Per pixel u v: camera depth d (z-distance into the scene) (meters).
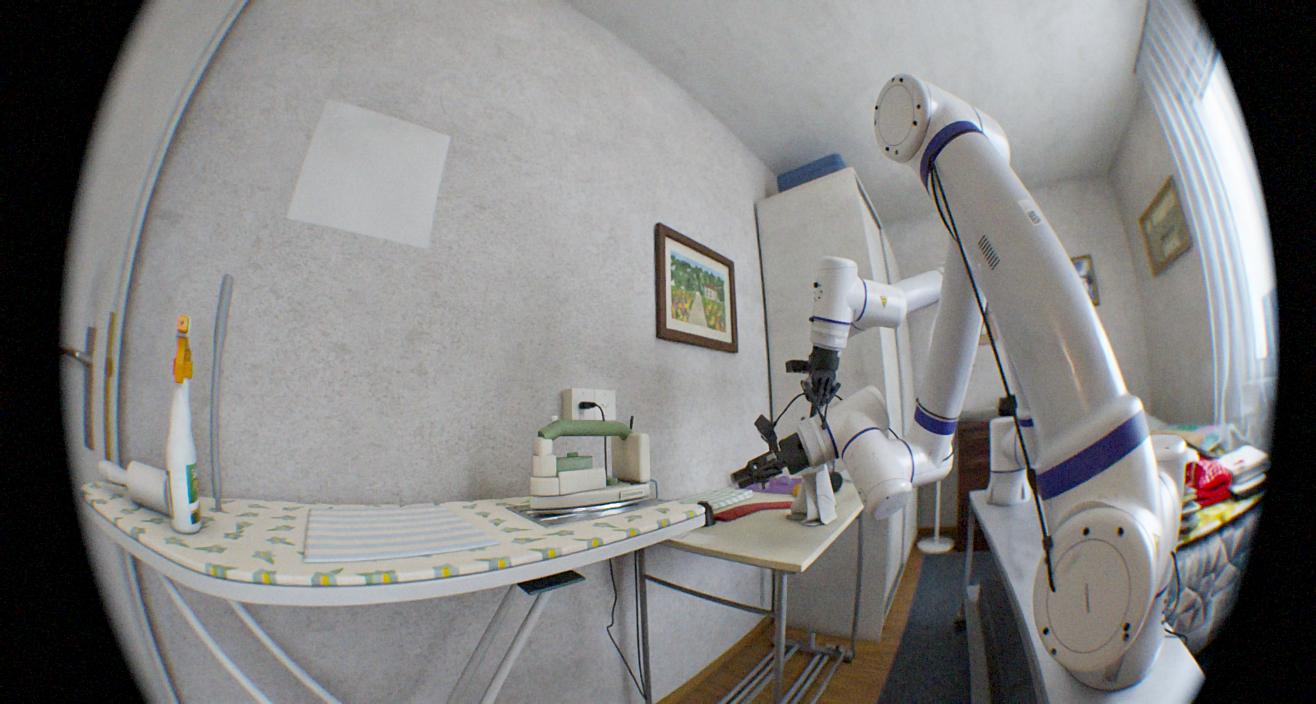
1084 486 0.183
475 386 0.805
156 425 0.191
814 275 1.731
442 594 0.311
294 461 0.463
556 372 0.980
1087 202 1.553
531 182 0.976
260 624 0.304
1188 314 0.565
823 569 1.531
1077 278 0.237
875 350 1.498
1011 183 0.306
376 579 0.262
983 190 0.330
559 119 1.068
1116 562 0.119
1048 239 0.263
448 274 0.778
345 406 0.569
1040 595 0.200
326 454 0.522
